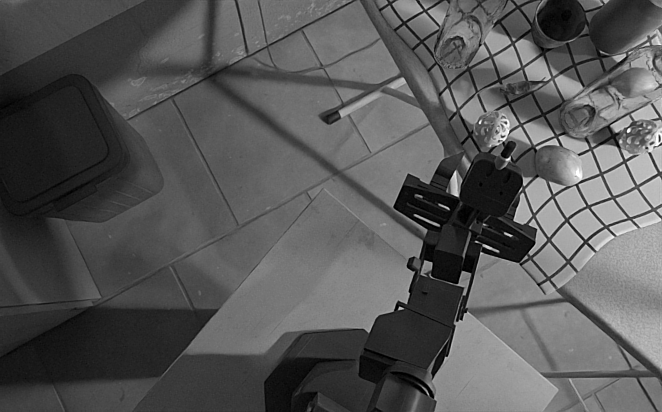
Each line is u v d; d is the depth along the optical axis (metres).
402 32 0.735
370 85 1.629
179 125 1.616
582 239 0.702
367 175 1.597
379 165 1.601
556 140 0.718
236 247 1.575
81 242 1.577
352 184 1.595
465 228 0.528
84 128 1.184
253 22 1.475
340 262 0.758
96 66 1.287
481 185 0.491
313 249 0.760
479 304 1.554
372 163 1.601
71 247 1.533
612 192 0.710
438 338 0.459
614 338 0.699
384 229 1.579
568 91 0.726
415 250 1.572
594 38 0.714
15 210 1.170
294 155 1.605
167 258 1.571
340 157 1.604
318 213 0.765
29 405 1.526
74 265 1.492
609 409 1.520
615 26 0.670
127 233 1.580
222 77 1.633
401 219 1.582
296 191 1.593
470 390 0.737
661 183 0.711
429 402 0.428
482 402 0.736
